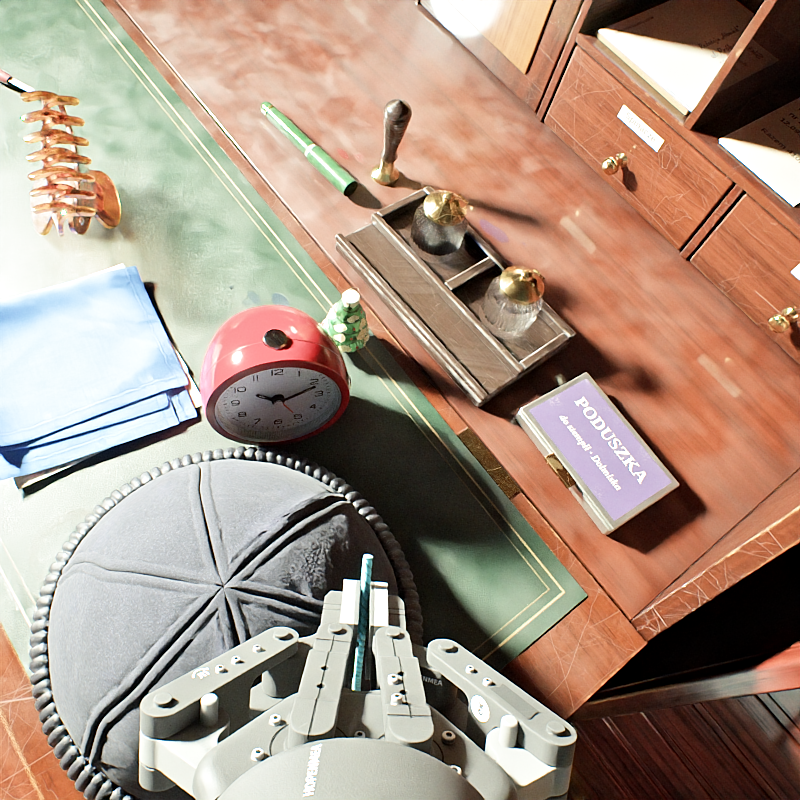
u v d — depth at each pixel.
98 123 0.610
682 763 0.659
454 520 0.488
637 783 0.759
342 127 0.654
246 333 0.428
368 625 0.265
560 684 0.448
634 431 0.527
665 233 0.644
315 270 0.571
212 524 0.341
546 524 0.498
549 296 0.596
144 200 0.579
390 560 0.437
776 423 0.570
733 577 0.442
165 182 0.591
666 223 0.638
